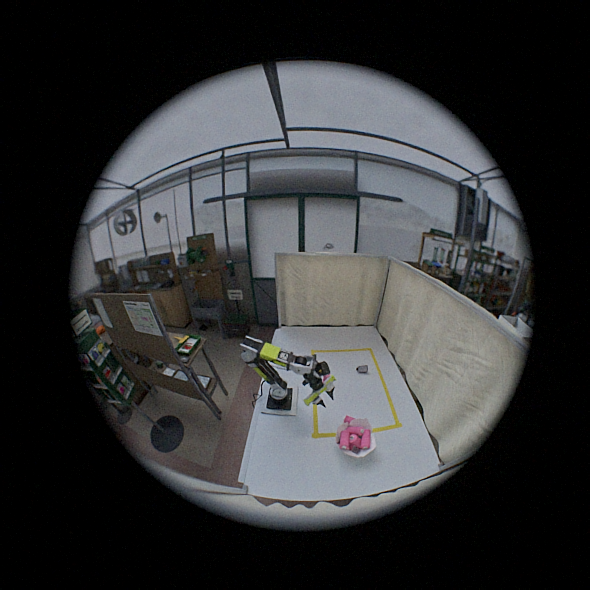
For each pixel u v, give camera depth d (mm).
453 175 1668
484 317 360
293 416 732
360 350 1193
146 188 1915
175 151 1359
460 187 1783
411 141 1299
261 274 2535
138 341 879
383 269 1276
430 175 1825
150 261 2449
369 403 776
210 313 2357
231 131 1318
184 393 1133
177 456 818
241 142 1587
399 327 1055
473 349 420
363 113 1042
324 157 1886
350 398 822
